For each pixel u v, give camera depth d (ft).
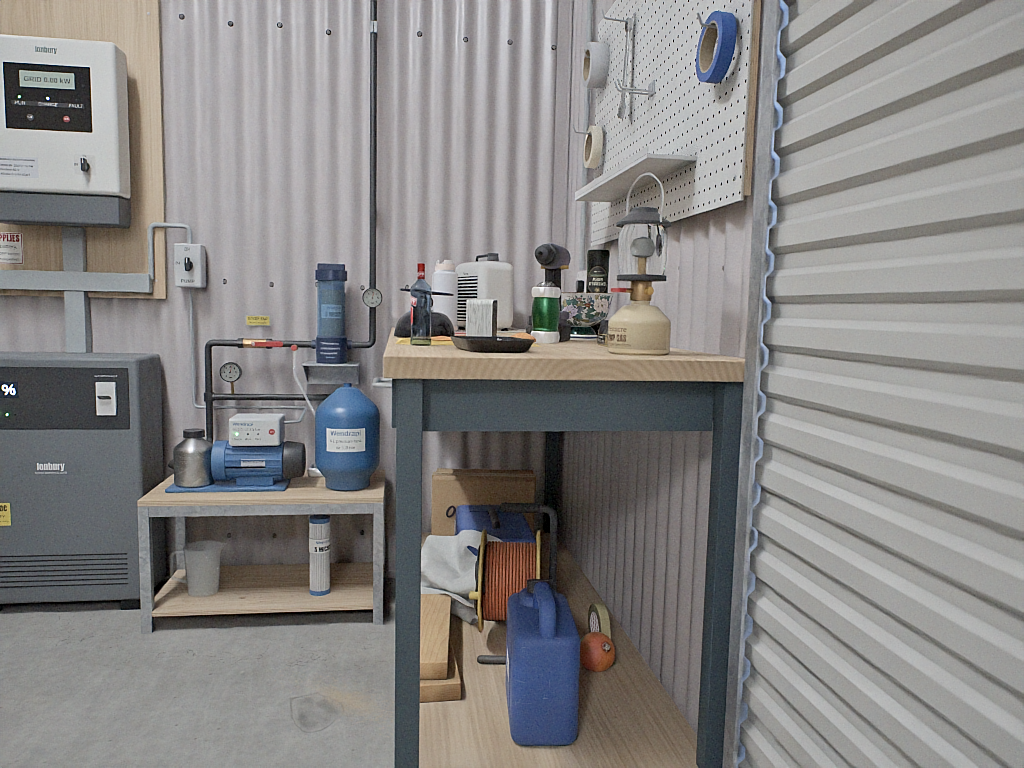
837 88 3.218
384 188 8.693
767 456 3.805
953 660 2.528
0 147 7.491
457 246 8.852
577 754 4.562
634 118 6.053
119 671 6.674
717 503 4.218
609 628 5.861
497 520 7.177
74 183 7.622
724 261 4.565
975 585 2.385
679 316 5.301
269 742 5.646
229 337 8.616
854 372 3.085
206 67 8.239
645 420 4.228
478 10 8.629
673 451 5.401
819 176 3.284
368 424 7.780
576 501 8.426
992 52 2.331
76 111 7.547
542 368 3.911
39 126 7.514
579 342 5.837
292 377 8.770
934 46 2.636
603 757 4.537
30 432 7.626
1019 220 2.265
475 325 4.713
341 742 5.667
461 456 9.114
